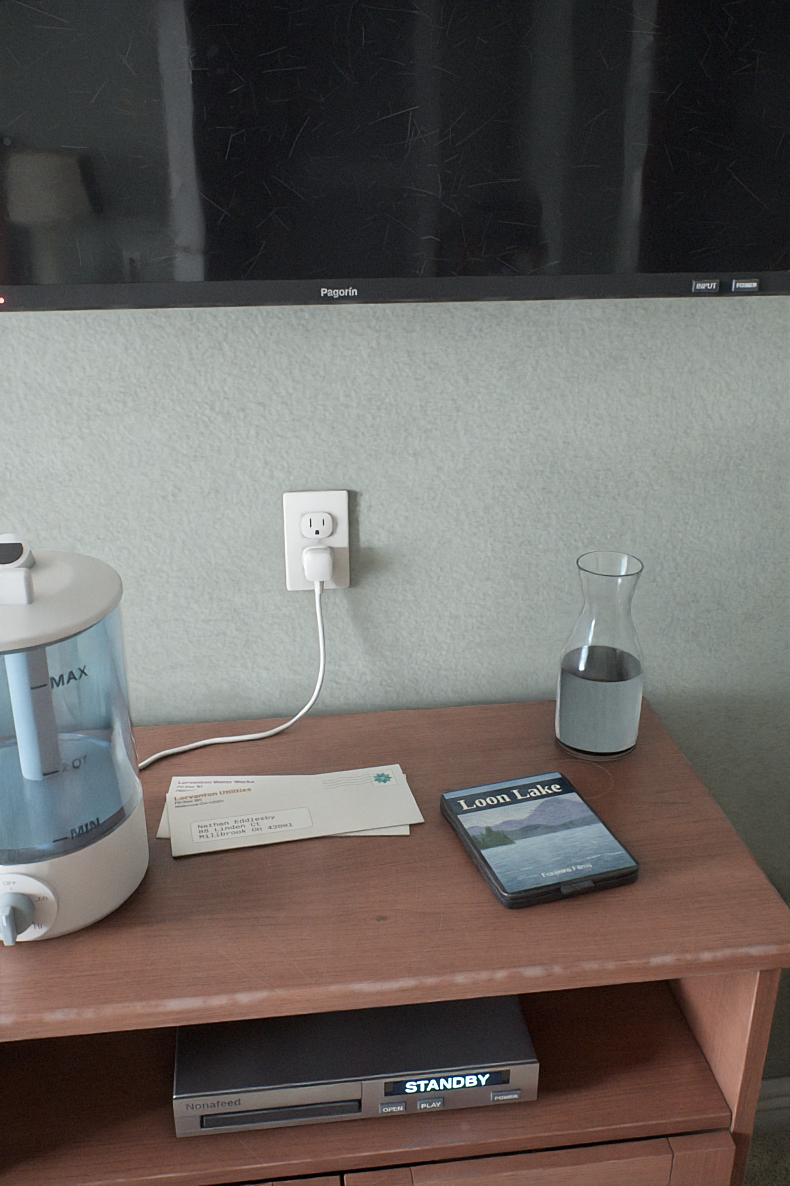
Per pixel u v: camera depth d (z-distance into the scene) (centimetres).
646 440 125.4
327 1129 103.4
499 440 123.2
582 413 123.2
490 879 101.0
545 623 132.9
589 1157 103.0
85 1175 98.9
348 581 127.0
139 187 98.7
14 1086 107.8
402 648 131.8
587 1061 110.7
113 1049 112.0
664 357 121.9
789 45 100.8
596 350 120.6
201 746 123.5
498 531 127.5
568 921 97.7
